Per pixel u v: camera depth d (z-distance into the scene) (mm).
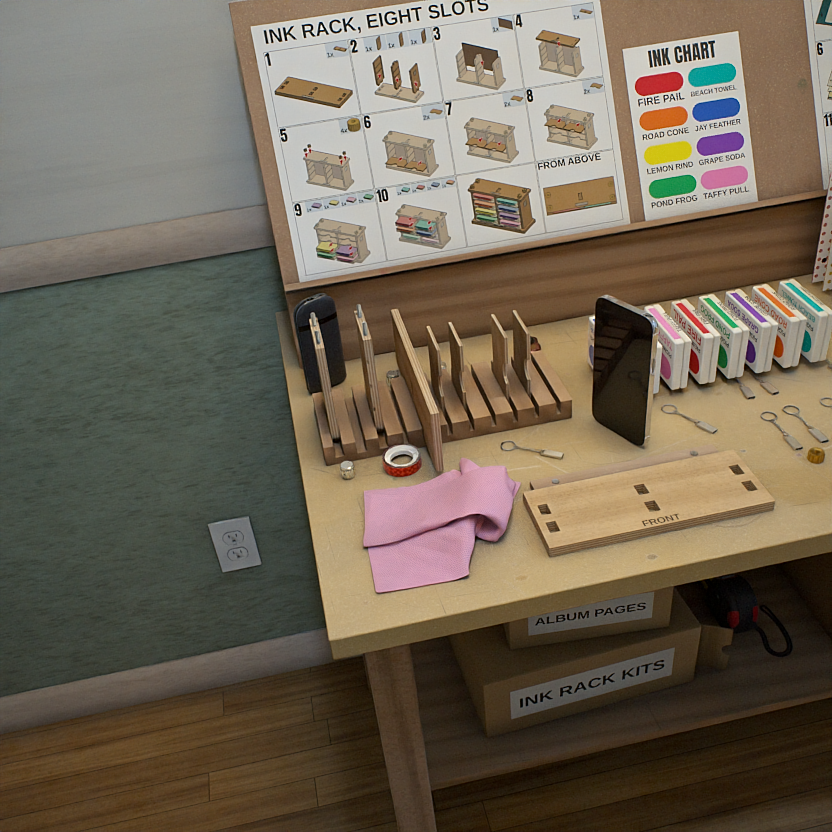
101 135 1136
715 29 1110
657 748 1555
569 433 997
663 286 1191
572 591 817
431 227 1099
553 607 825
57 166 1148
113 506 1472
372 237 1092
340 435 993
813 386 1022
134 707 1735
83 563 1528
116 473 1435
